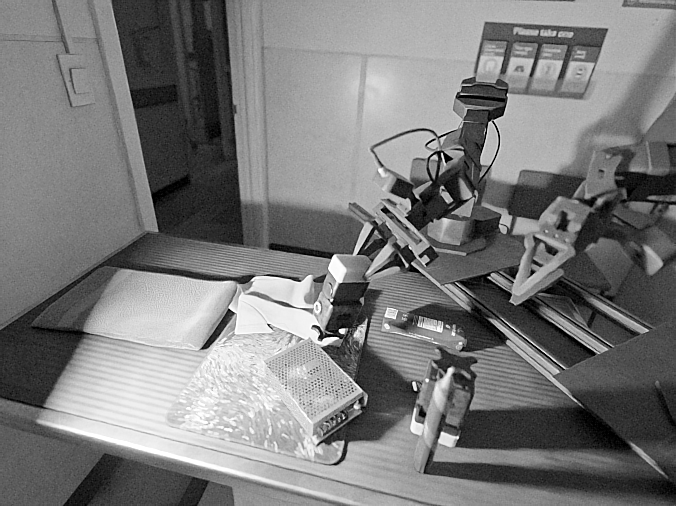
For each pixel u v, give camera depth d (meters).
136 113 2.867
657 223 1.929
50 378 0.594
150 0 2.831
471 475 0.498
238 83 1.894
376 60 1.858
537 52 1.700
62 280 0.939
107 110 0.997
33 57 0.784
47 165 0.852
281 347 0.681
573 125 1.817
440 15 1.714
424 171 1.994
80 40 0.885
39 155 0.830
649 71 1.655
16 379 0.588
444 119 1.925
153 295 0.764
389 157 2.080
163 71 3.100
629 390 0.600
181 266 0.907
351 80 1.927
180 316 0.712
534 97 1.794
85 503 1.139
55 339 0.669
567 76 1.697
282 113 2.084
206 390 0.588
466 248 0.990
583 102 1.763
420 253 0.508
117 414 0.545
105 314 0.699
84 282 0.786
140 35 2.683
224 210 3.197
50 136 0.848
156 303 0.743
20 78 0.765
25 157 0.799
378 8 1.751
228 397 0.579
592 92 1.736
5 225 0.780
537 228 2.101
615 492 0.490
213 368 0.628
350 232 2.361
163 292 0.776
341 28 1.823
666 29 1.575
